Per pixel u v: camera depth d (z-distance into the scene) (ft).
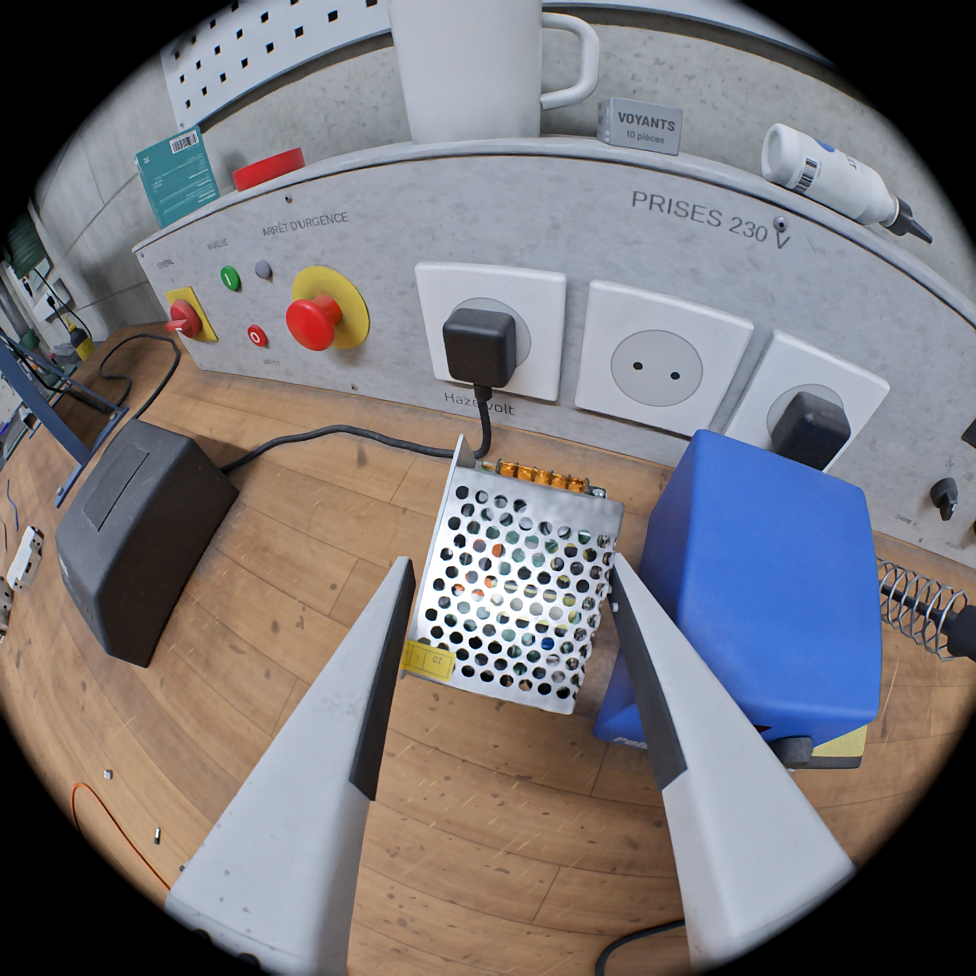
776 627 0.326
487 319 0.583
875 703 0.232
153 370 1.345
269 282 0.747
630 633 0.319
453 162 0.434
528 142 0.378
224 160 0.802
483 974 0.221
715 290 0.456
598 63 0.345
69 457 1.051
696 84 0.388
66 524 0.531
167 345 1.491
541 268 0.548
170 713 0.501
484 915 0.311
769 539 0.392
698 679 0.242
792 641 0.312
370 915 0.301
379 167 0.463
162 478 0.595
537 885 0.346
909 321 0.289
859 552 0.357
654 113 0.326
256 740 0.496
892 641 0.465
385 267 0.638
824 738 0.282
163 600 0.614
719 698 0.221
